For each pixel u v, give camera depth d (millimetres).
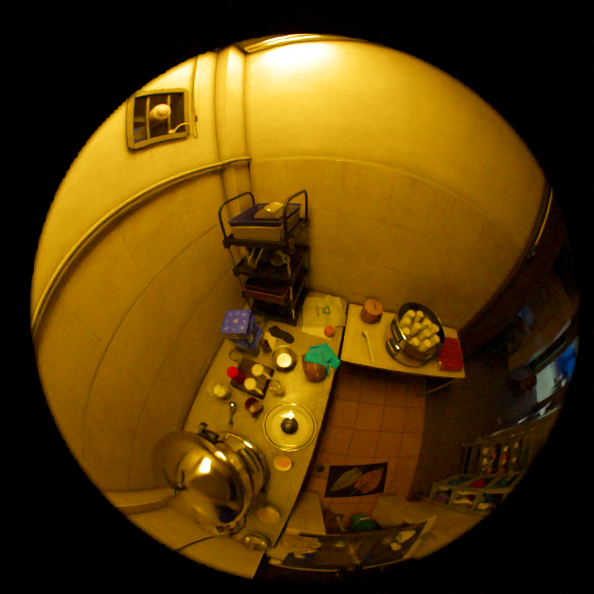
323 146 503
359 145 454
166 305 528
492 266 556
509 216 263
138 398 355
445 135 209
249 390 707
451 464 698
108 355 241
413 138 318
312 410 765
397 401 1400
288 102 306
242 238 678
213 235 709
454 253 669
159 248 425
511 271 456
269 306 1125
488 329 877
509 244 370
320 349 947
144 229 327
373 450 1091
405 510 339
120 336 304
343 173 594
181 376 647
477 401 1131
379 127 341
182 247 542
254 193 782
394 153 427
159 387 490
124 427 225
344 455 1090
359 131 392
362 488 813
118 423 202
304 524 329
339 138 450
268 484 475
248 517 292
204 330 815
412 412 1291
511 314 622
